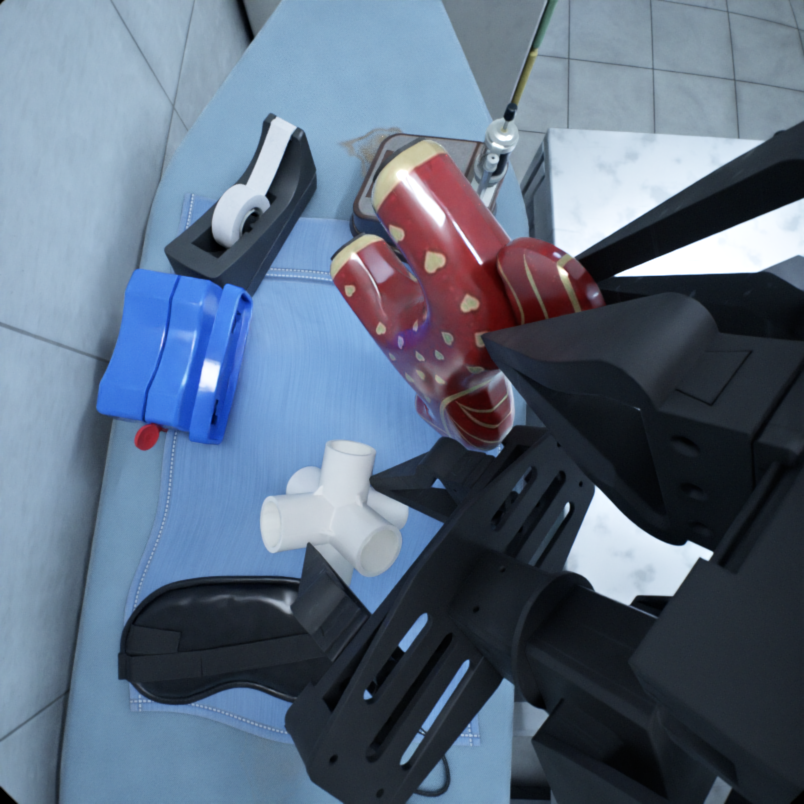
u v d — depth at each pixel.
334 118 0.427
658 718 0.090
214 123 0.420
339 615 0.160
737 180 0.091
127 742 0.339
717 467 0.063
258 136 0.420
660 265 0.400
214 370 0.311
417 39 0.444
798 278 0.395
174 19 0.449
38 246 0.305
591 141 0.415
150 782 0.336
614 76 1.427
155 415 0.281
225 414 0.342
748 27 1.486
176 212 0.405
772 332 0.108
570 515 0.184
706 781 0.105
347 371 0.389
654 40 1.456
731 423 0.057
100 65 0.348
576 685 0.103
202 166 0.413
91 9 0.330
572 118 1.396
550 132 0.414
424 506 0.229
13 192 0.280
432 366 0.173
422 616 0.361
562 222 0.401
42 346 0.316
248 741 0.344
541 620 0.120
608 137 0.417
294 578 0.358
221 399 0.337
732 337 0.067
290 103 0.427
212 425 0.328
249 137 0.420
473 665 0.153
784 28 1.496
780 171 0.084
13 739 0.308
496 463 0.183
